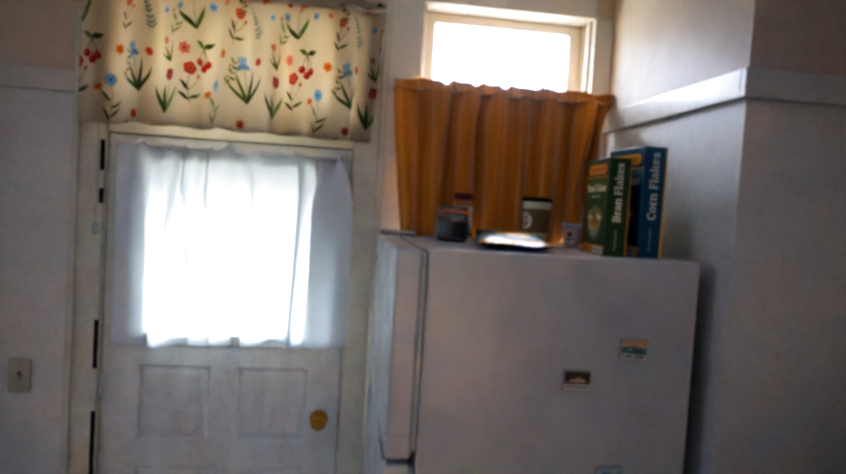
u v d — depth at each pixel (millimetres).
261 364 2260
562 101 2284
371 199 2254
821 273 1597
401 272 1514
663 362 1611
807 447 1619
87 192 2134
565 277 1566
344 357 2273
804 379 1607
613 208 1658
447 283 1529
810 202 1582
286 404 2279
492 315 1548
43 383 2168
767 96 1533
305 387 2288
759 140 1556
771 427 1603
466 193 2250
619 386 1599
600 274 1577
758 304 1580
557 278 1563
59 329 2165
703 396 1653
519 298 1554
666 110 1886
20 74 2088
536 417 1577
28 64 2106
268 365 2263
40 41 2107
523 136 2257
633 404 1607
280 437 2290
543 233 1957
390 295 1580
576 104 2293
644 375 1606
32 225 2136
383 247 1886
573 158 2297
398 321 1520
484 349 1550
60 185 2140
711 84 1663
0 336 2143
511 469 1576
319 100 2183
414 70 2246
